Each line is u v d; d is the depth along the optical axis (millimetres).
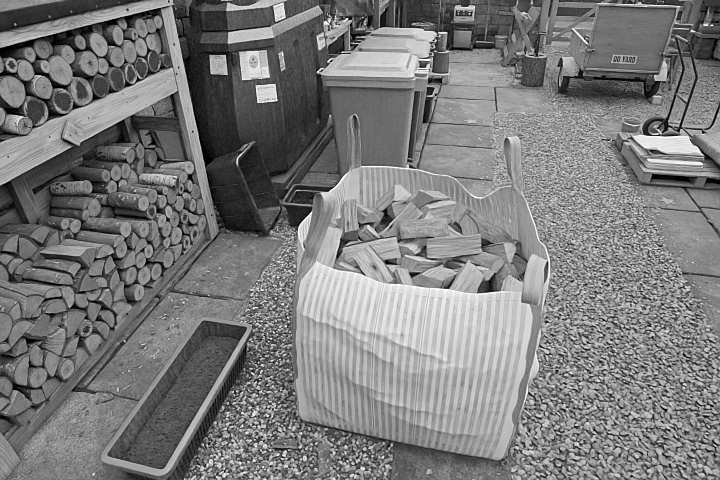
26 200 2335
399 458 1951
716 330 2521
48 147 1947
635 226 3459
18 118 1785
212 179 3244
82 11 1981
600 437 2014
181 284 2968
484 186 4028
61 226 2369
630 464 1905
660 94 6253
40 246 2289
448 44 8959
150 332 2606
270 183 3551
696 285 2853
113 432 2070
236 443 2022
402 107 3211
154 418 1988
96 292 2318
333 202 1664
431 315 1571
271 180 3556
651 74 5570
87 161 2713
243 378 2325
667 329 2547
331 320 1675
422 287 1594
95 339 2320
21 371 1913
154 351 2485
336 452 1990
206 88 3391
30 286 2034
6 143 1756
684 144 4138
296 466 1933
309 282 1725
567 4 8392
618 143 4658
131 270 2564
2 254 2052
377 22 6502
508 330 1532
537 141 4850
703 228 3397
